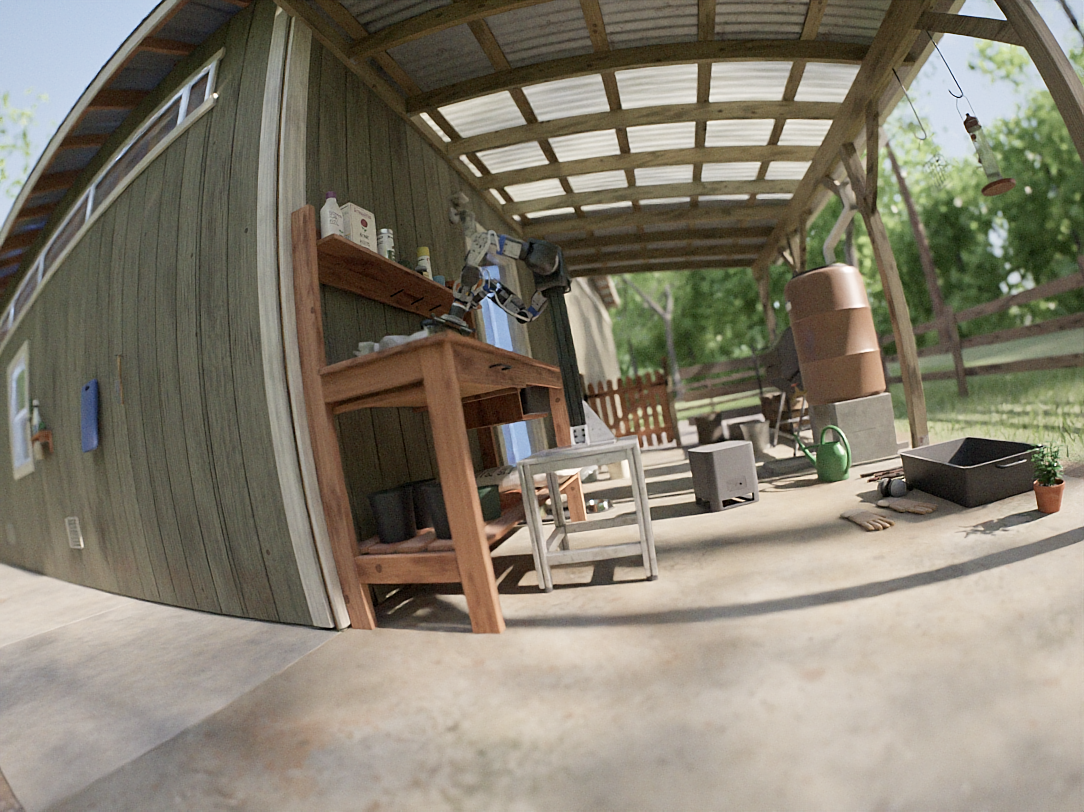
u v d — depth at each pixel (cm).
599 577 156.3
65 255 203.8
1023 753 30.6
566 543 188.8
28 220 227.6
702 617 108.4
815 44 166.6
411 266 195.8
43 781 41.1
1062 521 81.0
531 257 149.8
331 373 134.8
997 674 47.4
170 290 159.1
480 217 347.3
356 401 142.0
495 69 213.1
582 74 204.3
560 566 177.5
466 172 320.1
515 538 239.6
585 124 261.2
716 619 105.3
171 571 166.5
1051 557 69.1
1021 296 299.4
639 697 79.5
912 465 160.2
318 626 141.1
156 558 170.3
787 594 107.7
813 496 196.6
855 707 57.2
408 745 72.6
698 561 151.0
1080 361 233.0
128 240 173.8
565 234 494.9
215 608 157.1
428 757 68.6
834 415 248.2
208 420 152.0
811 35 163.3
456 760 67.3
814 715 59.3
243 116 146.0
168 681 95.6
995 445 139.5
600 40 189.8
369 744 73.0
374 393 139.9
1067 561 63.9
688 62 188.7
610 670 92.4
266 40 144.0
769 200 383.3
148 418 166.2
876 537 125.8
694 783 52.6
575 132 264.2
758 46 175.7
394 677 101.4
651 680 84.8
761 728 60.8
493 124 274.5
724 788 49.9
